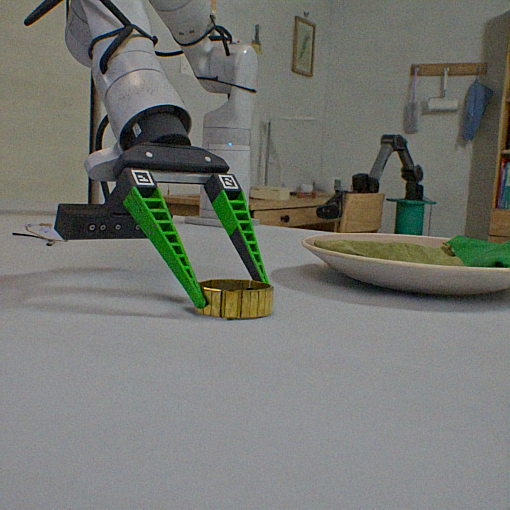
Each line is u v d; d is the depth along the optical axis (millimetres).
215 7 3115
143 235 740
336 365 442
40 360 418
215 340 486
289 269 824
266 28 3525
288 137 3865
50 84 2370
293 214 2919
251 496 264
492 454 316
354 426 340
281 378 409
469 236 3850
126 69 657
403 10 3934
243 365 431
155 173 616
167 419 336
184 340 481
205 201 1301
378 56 4031
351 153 4165
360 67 4092
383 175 4075
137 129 639
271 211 2748
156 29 2780
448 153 3871
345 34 4123
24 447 296
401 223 3347
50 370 400
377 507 261
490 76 3724
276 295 660
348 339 509
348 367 439
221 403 362
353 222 2742
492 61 3712
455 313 623
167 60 2863
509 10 3648
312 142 4138
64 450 295
